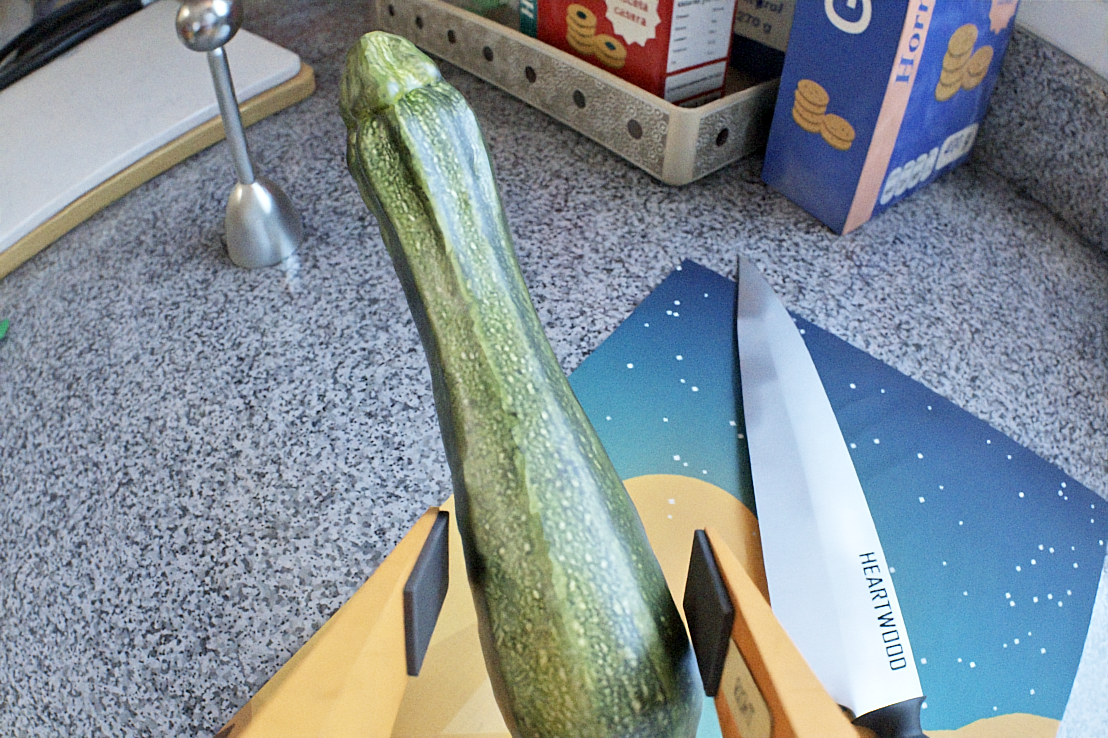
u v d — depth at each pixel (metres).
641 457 0.230
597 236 0.304
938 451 0.233
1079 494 0.219
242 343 0.258
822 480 0.217
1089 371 0.264
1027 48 0.306
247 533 0.205
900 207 0.334
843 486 0.215
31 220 0.286
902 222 0.325
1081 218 0.333
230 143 0.252
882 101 0.255
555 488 0.121
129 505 0.207
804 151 0.305
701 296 0.280
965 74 0.293
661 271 0.291
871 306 0.283
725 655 0.102
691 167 0.322
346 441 0.231
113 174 0.319
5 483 0.205
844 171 0.291
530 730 0.108
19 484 0.206
